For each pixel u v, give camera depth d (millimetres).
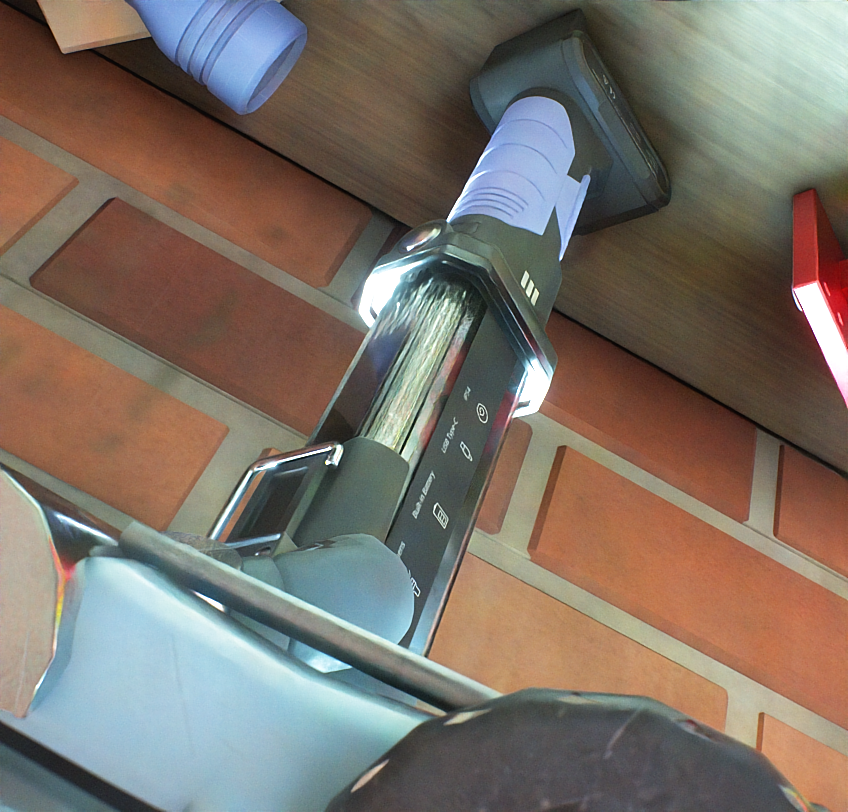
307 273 499
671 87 447
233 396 438
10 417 387
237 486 255
